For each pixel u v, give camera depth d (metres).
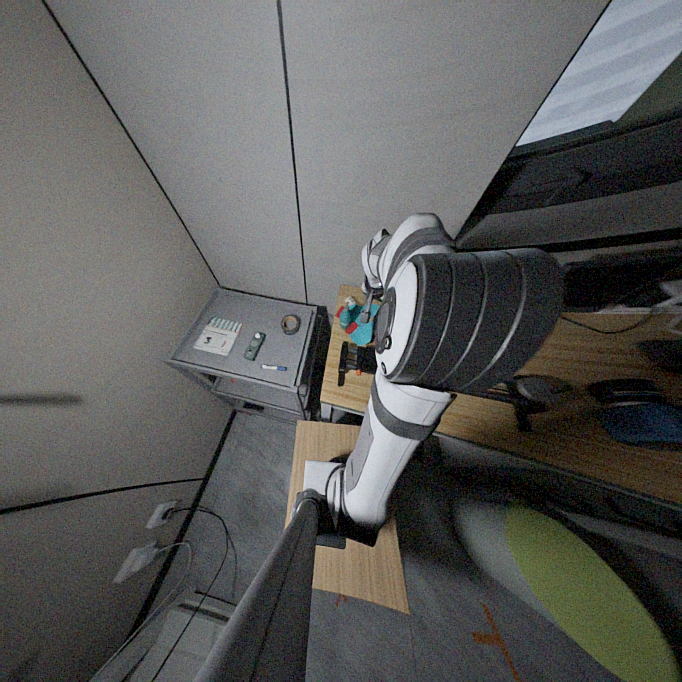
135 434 0.828
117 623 0.970
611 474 0.534
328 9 0.458
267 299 0.944
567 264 0.579
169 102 0.631
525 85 0.483
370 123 0.531
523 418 0.572
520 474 0.879
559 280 0.079
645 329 0.709
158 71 0.600
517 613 1.071
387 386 0.125
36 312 0.591
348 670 0.978
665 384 0.631
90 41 0.622
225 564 1.137
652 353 0.658
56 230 0.606
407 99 0.500
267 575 0.109
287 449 1.398
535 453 0.547
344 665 0.983
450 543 1.157
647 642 0.820
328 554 0.498
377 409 0.140
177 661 0.874
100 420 0.724
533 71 0.474
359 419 1.487
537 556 0.877
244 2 0.485
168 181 0.790
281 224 0.769
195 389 1.081
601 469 0.537
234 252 0.939
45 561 0.708
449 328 0.083
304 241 0.797
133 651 0.821
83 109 0.651
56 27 0.627
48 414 0.632
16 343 0.576
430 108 0.504
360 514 0.204
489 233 0.718
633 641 0.817
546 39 0.455
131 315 0.752
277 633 0.081
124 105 0.681
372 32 0.460
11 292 0.563
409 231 0.146
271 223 0.778
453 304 0.082
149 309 0.803
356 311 0.796
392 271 0.149
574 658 1.040
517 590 0.924
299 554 0.145
